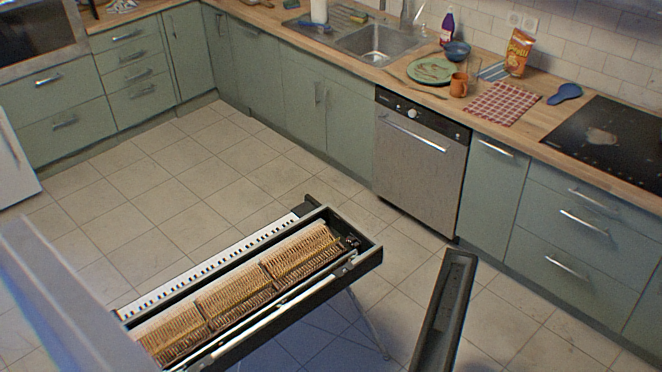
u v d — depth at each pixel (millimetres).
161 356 1982
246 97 3975
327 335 2710
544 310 2787
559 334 2679
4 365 2640
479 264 3027
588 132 2374
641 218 2145
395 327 2734
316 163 3745
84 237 3273
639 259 2238
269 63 3543
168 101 4011
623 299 2389
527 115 2497
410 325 2740
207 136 4022
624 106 2517
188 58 3962
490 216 2737
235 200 3483
